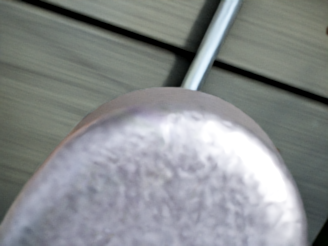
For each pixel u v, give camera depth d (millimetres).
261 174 79
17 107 271
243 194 79
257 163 79
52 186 80
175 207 79
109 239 80
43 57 260
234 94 265
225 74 262
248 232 79
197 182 79
